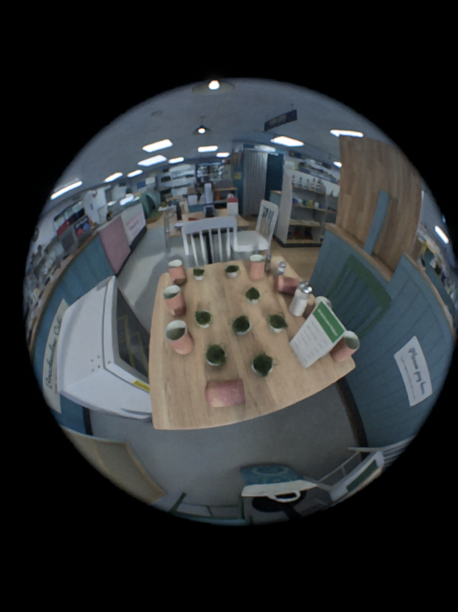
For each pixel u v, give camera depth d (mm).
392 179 233
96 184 1895
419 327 304
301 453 619
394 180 223
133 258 2308
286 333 503
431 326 212
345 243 782
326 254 1003
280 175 2705
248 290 596
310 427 766
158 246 2553
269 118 899
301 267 2090
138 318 748
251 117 924
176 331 439
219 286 656
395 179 210
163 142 1466
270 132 1546
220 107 583
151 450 563
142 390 440
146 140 1043
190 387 372
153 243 2678
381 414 443
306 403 910
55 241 972
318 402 901
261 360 407
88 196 1841
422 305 285
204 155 4313
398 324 462
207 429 785
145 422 730
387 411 399
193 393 361
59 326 537
